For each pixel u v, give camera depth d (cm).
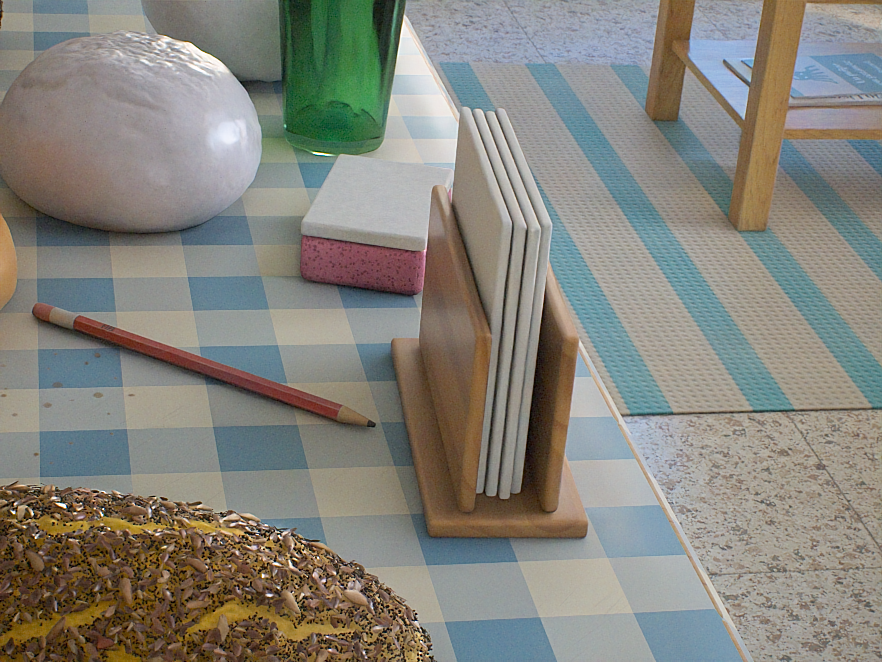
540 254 69.5
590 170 304.3
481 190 73.2
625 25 373.3
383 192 93.5
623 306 261.6
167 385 81.3
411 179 95.2
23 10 122.9
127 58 93.9
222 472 75.5
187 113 92.8
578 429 80.8
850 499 222.3
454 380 74.2
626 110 329.9
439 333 78.4
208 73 95.7
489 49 353.8
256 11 108.1
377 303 89.8
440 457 76.3
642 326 256.7
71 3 124.9
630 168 306.4
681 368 246.9
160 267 91.3
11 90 95.2
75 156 91.9
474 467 71.8
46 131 92.4
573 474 77.5
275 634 57.4
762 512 218.1
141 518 59.5
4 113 94.6
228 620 57.5
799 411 240.1
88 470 74.8
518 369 71.2
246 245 94.3
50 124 92.4
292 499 74.2
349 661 58.4
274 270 92.0
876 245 287.2
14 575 57.0
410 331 87.5
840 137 288.7
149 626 56.9
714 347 252.9
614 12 380.1
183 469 75.5
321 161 104.6
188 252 93.0
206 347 84.6
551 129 318.9
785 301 267.3
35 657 56.5
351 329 87.2
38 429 77.3
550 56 353.3
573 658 66.6
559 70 345.5
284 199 99.6
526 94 332.9
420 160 105.9
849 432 236.4
